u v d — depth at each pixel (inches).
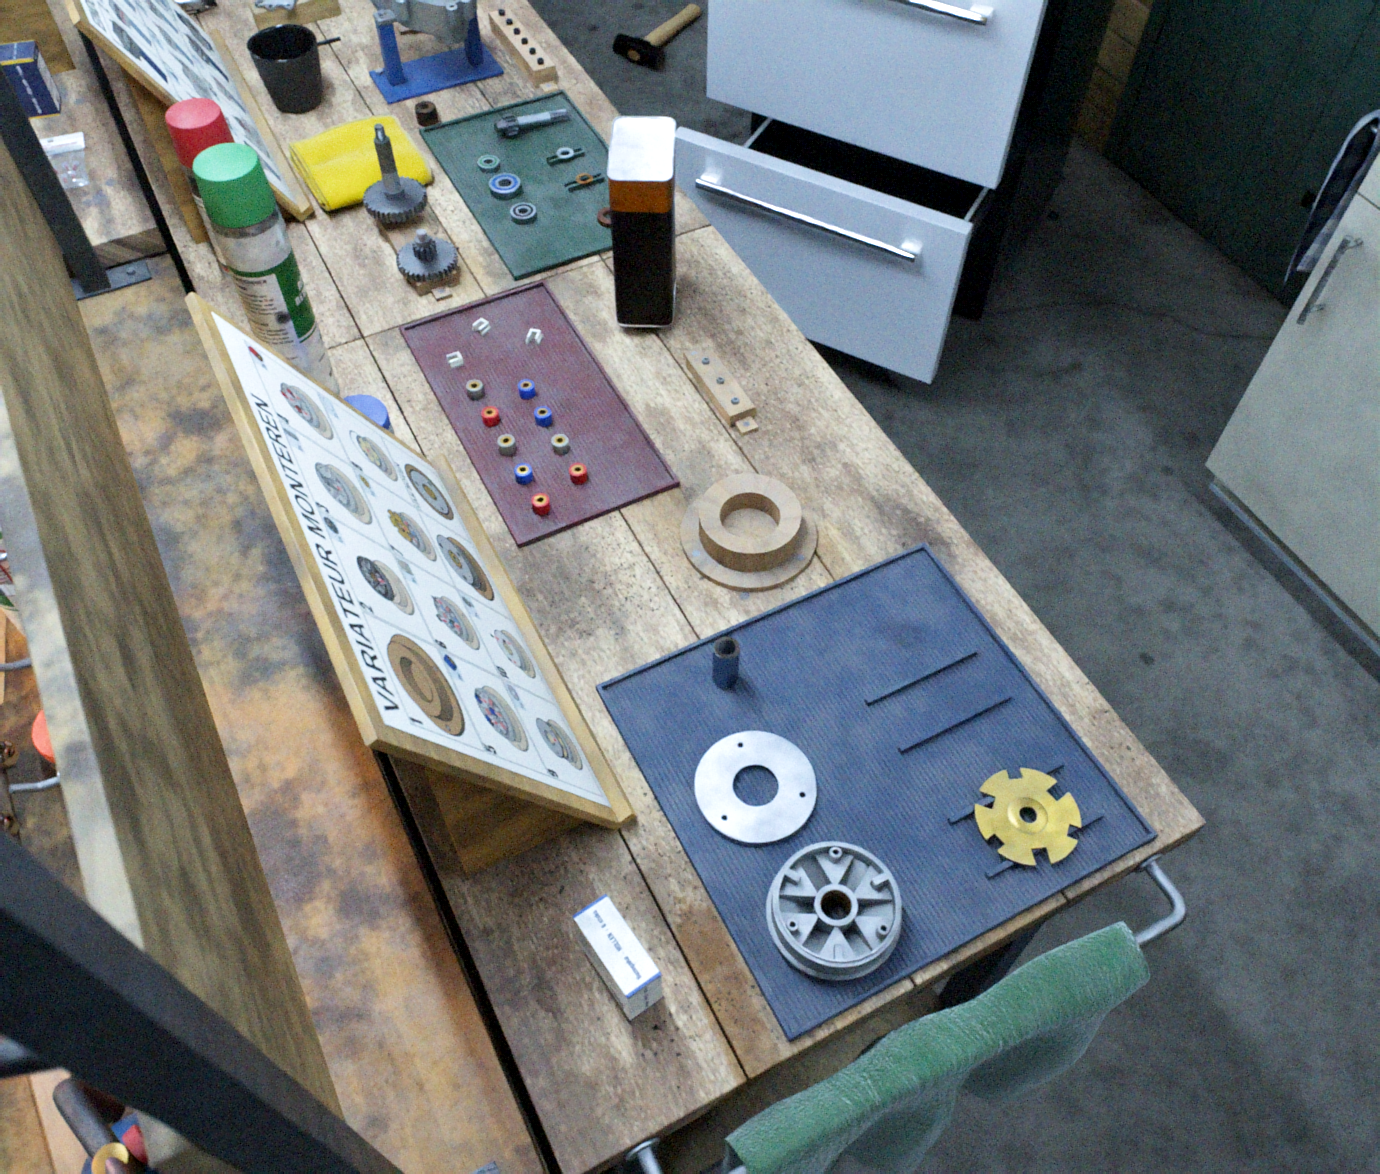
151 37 53.04
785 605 43.65
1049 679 42.34
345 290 53.75
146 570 37.58
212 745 35.95
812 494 47.17
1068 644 84.49
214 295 53.42
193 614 44.77
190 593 45.33
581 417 49.28
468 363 50.99
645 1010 35.37
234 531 47.10
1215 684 82.75
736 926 36.83
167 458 49.28
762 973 35.99
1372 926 72.82
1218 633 85.26
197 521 47.37
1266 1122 66.16
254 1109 18.00
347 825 39.91
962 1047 34.80
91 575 28.45
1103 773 39.89
